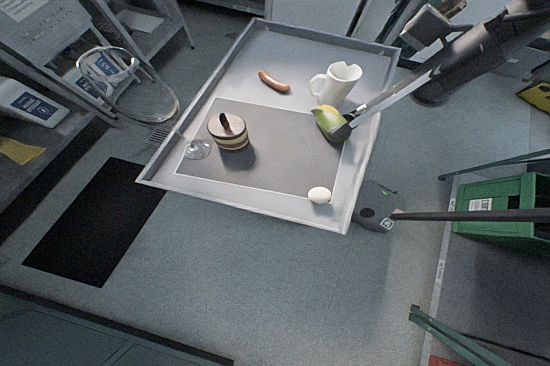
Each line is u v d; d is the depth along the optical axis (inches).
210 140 15.77
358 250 36.72
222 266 34.90
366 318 33.18
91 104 37.91
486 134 46.47
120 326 30.89
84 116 34.80
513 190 27.76
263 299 33.48
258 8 49.64
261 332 31.94
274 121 16.60
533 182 25.85
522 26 6.48
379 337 32.37
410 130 45.97
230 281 34.18
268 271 34.94
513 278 31.79
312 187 14.82
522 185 26.83
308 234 37.31
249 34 19.55
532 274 32.11
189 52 51.14
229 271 34.68
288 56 19.23
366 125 16.96
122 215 36.84
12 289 32.23
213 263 35.00
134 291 33.10
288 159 15.50
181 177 14.76
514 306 30.46
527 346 28.79
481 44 7.15
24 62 27.65
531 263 32.67
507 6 6.47
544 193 30.66
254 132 16.18
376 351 31.73
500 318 29.84
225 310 32.74
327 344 31.77
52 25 27.12
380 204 33.31
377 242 37.34
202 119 16.38
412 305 33.96
